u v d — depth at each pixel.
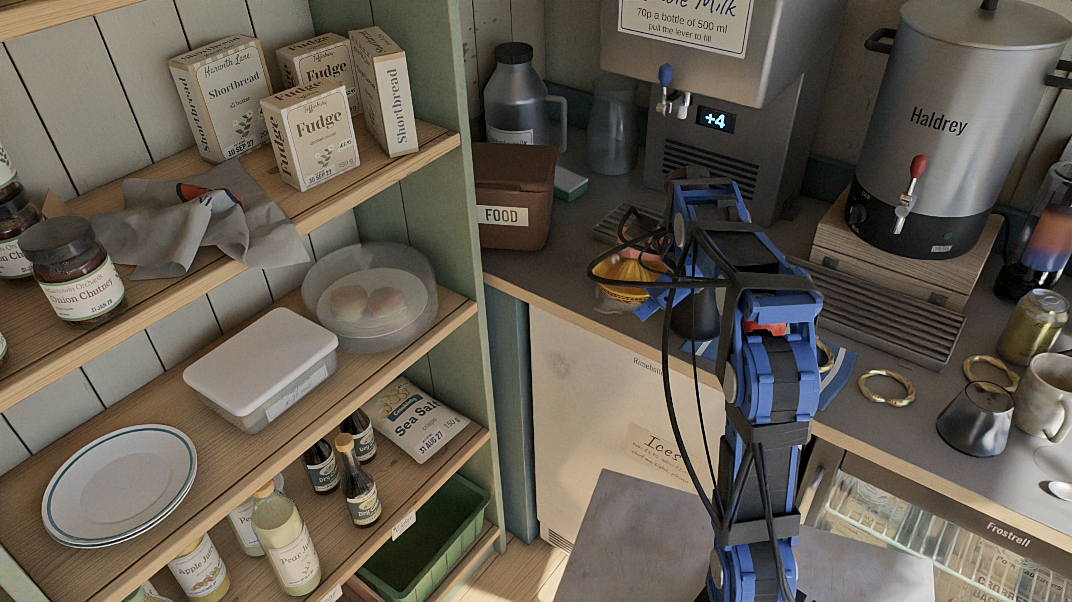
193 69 0.957
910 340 1.140
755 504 0.742
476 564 1.833
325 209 0.953
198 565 1.192
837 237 1.252
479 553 1.749
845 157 1.442
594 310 1.244
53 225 0.739
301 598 1.273
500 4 1.553
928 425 1.032
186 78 0.965
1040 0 1.124
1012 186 1.287
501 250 1.388
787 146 1.311
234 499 1.012
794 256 1.316
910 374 1.110
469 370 1.480
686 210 0.853
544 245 1.385
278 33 1.147
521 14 1.625
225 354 1.134
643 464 1.421
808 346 0.673
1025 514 0.916
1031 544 0.978
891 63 1.079
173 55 1.026
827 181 1.469
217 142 1.024
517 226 1.343
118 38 0.959
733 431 0.720
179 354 1.220
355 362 1.215
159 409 1.141
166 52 1.017
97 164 0.997
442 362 1.530
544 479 1.691
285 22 1.149
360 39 1.012
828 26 1.220
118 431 1.072
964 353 1.143
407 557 1.736
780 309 0.642
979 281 1.283
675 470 1.368
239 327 1.290
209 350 1.245
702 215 0.841
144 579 0.934
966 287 1.162
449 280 1.350
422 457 1.473
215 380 1.090
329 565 1.321
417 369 1.616
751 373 0.658
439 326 1.281
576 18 1.650
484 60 1.579
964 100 1.001
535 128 1.512
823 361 1.135
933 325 1.165
